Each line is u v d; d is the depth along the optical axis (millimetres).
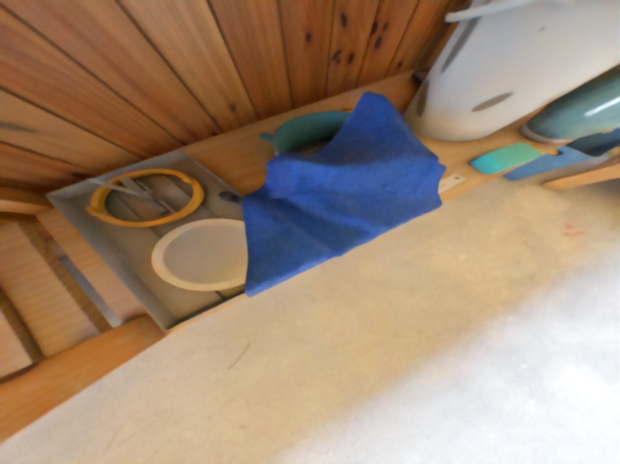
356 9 283
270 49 284
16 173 294
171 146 375
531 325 499
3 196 276
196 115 334
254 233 281
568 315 507
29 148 268
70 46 196
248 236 281
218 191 330
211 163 357
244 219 287
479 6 200
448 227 605
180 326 255
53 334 253
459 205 634
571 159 501
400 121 272
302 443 418
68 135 275
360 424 429
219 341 493
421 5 322
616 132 530
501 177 674
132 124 300
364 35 329
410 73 451
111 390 457
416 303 522
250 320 511
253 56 283
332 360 475
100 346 193
